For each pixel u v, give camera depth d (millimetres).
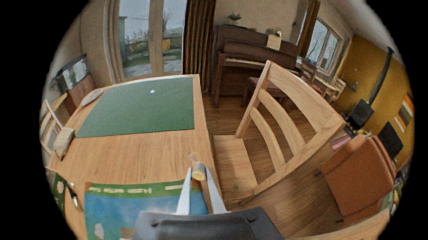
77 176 132
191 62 1463
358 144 716
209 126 1431
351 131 2004
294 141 333
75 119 265
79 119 276
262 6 1122
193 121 391
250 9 1159
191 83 591
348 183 618
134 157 258
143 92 484
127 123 333
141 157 265
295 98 349
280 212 798
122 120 337
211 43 1497
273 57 1452
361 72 1609
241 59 1365
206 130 374
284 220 740
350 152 656
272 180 402
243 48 1295
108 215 95
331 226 603
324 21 1265
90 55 759
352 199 516
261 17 1276
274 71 426
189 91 528
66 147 149
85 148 209
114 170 212
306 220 717
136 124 338
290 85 364
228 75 1653
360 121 1696
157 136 325
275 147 423
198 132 363
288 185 1000
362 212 343
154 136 323
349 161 654
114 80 1398
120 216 106
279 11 1187
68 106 560
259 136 1433
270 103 467
